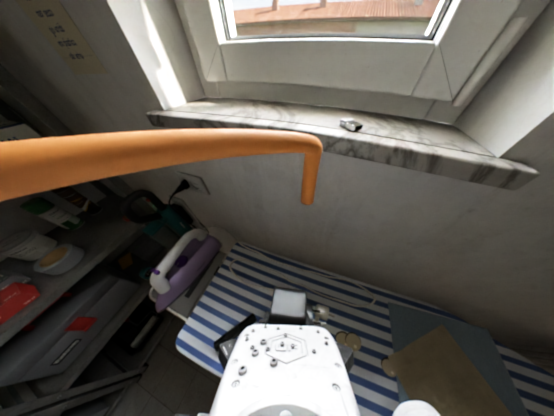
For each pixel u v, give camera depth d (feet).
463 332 1.212
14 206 1.678
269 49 0.816
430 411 0.175
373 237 1.196
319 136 0.665
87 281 1.992
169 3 0.811
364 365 1.092
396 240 1.125
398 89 0.754
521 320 1.348
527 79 0.499
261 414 0.204
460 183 0.668
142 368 2.697
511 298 1.150
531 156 0.506
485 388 0.976
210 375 2.779
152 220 1.760
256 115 0.829
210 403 2.518
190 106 1.012
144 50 0.775
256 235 2.005
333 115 0.846
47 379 1.671
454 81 0.657
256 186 1.239
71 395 1.724
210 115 0.844
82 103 1.236
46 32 0.819
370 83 0.779
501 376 1.015
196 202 1.929
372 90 0.799
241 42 0.833
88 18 0.683
